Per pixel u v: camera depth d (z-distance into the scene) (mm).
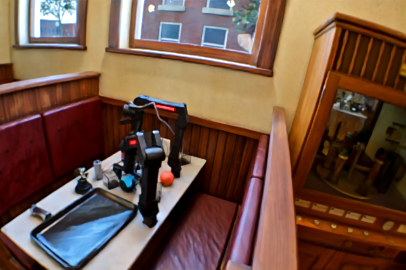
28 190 1058
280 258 271
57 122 1189
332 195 854
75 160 1420
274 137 720
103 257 694
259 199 707
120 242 775
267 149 1121
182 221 1300
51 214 781
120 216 898
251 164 1464
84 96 1426
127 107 1076
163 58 1348
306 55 1114
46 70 1676
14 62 1779
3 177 881
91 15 1355
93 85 1483
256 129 1364
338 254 960
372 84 652
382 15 905
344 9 958
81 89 1379
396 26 901
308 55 1111
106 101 1579
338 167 952
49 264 601
